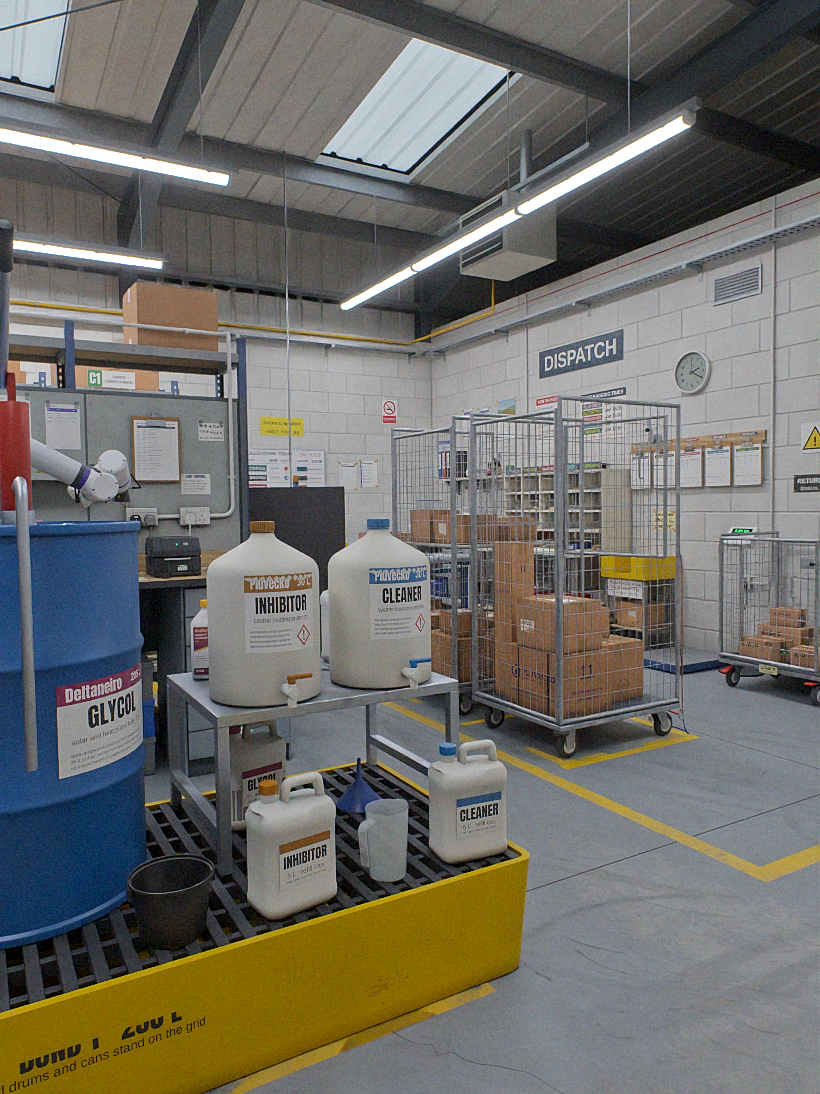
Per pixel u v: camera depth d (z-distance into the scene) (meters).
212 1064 1.581
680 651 3.897
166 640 3.651
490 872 1.901
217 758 1.879
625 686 3.962
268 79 5.878
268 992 1.629
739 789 3.206
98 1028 1.457
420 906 1.805
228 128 6.512
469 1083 1.598
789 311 5.185
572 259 9.796
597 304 6.738
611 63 5.927
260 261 8.231
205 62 4.975
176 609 3.450
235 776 2.136
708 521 5.807
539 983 1.927
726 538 4.913
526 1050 1.692
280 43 5.486
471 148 7.028
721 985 1.909
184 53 5.270
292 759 3.666
